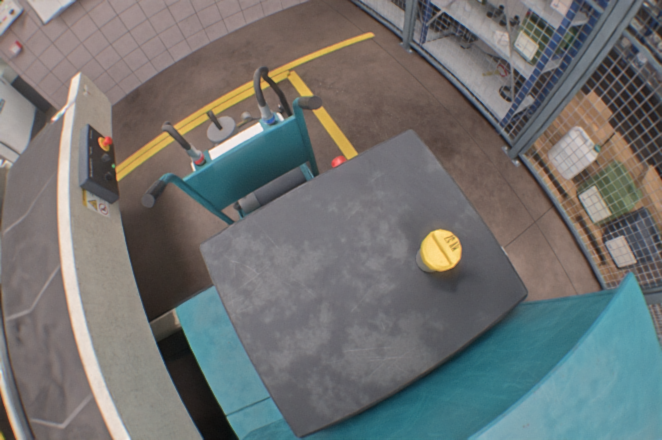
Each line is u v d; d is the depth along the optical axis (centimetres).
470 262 43.7
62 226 57.1
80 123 76.6
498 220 151.9
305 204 48.6
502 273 42.7
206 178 78.9
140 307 74.3
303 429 36.9
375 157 50.7
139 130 193.6
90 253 62.0
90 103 87.5
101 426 44.0
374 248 45.5
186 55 220.0
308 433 36.8
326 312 42.8
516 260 143.8
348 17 218.6
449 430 24.4
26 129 184.7
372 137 173.6
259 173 92.3
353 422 42.0
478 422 22.6
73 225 58.6
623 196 103.1
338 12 222.4
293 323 42.6
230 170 82.4
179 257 156.9
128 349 58.6
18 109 170.9
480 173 161.9
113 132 197.5
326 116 180.9
